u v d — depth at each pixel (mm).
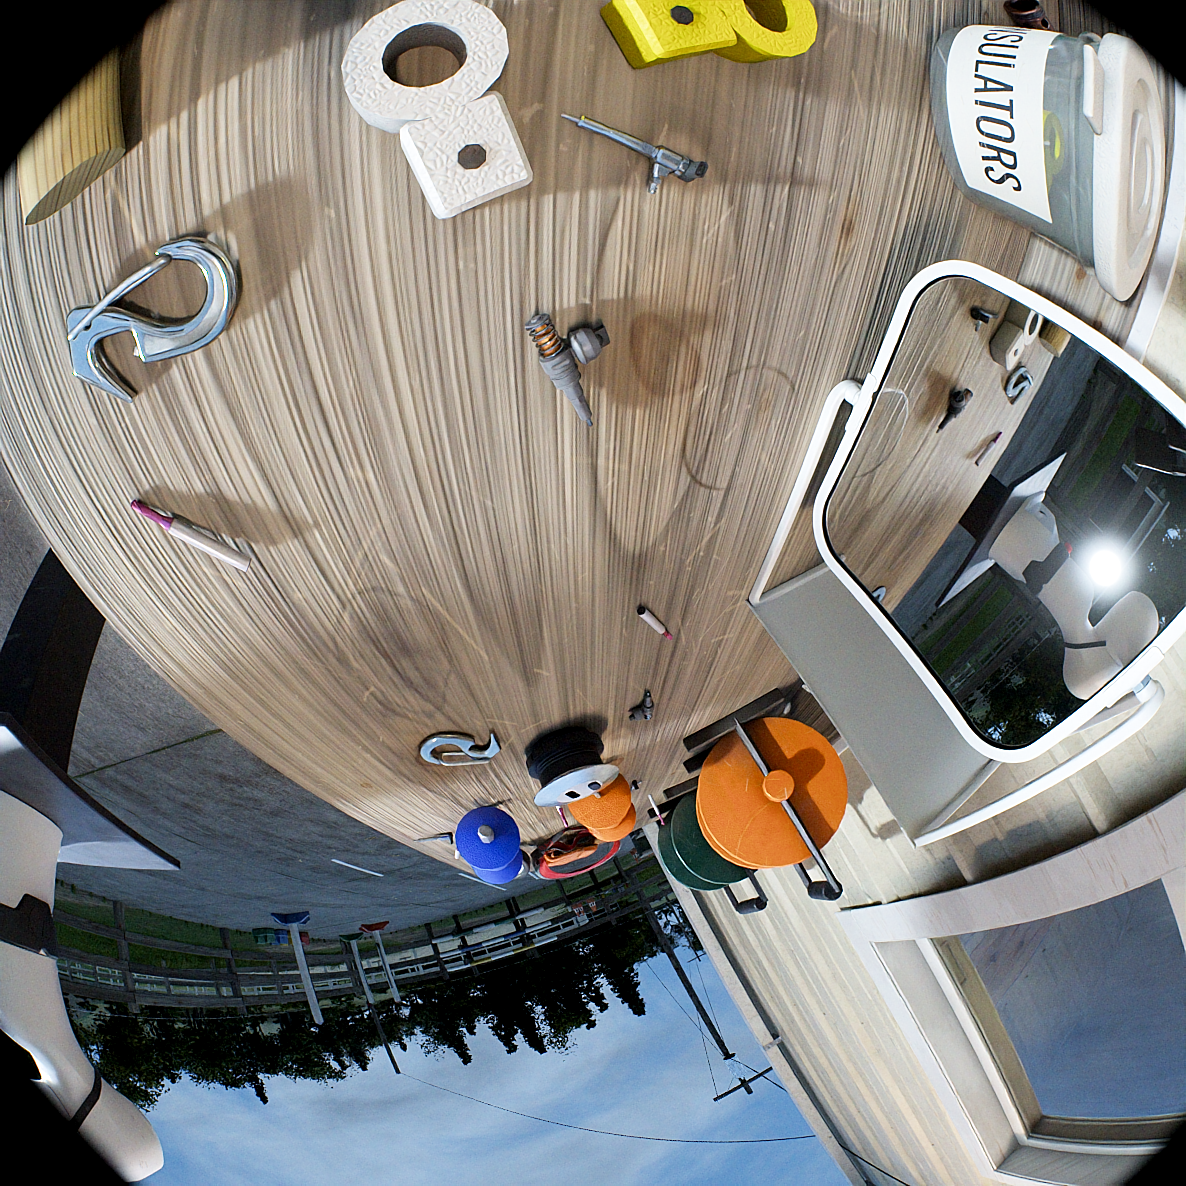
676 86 72
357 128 53
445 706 268
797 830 461
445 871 4010
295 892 2954
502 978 32656
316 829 2119
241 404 95
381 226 81
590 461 183
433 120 53
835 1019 790
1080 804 256
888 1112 532
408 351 115
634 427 179
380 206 76
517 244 104
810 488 267
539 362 140
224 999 2415
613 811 439
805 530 302
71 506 66
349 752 258
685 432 192
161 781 1171
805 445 233
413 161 61
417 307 106
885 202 123
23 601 152
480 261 104
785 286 149
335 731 235
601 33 51
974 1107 275
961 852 411
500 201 91
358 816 336
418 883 4068
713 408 188
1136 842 172
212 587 130
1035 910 282
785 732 542
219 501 111
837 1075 803
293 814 1876
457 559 189
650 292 134
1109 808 217
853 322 176
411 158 60
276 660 175
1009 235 146
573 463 180
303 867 2523
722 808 499
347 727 238
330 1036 45077
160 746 1059
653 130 85
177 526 102
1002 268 168
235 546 126
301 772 249
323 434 120
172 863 252
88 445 61
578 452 177
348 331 100
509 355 133
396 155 66
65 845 133
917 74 61
